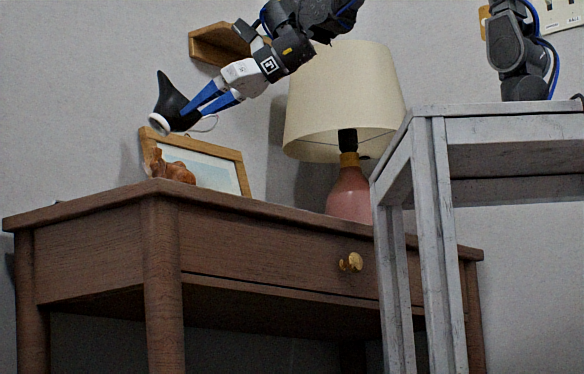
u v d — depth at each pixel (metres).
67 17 2.260
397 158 1.854
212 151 2.460
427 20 2.743
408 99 2.731
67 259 1.937
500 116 1.749
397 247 2.016
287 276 2.050
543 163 2.020
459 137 1.732
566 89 2.532
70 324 2.099
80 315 2.122
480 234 2.574
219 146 2.485
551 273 2.472
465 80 2.663
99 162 2.242
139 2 2.423
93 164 2.230
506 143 1.743
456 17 2.705
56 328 2.073
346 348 2.607
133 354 2.198
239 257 1.967
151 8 2.447
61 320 2.085
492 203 2.077
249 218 2.008
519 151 1.940
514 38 1.938
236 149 2.556
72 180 2.180
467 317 2.466
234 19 2.647
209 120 2.510
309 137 2.701
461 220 2.604
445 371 1.636
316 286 2.105
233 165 2.505
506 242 2.538
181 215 1.884
